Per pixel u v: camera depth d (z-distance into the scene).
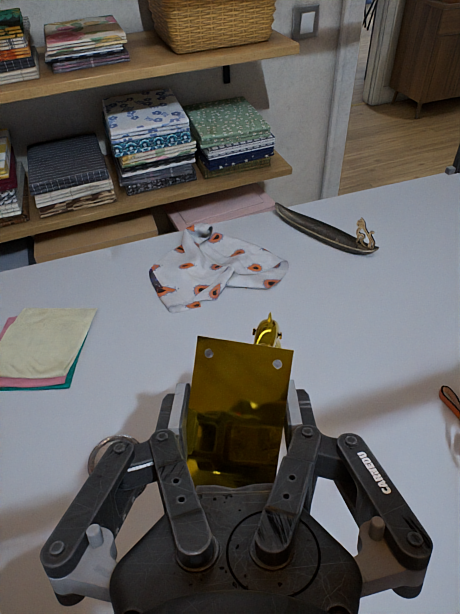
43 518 0.586
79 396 0.723
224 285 0.875
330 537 0.149
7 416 0.701
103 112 1.190
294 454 0.181
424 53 3.104
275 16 1.237
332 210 1.076
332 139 1.563
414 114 3.485
